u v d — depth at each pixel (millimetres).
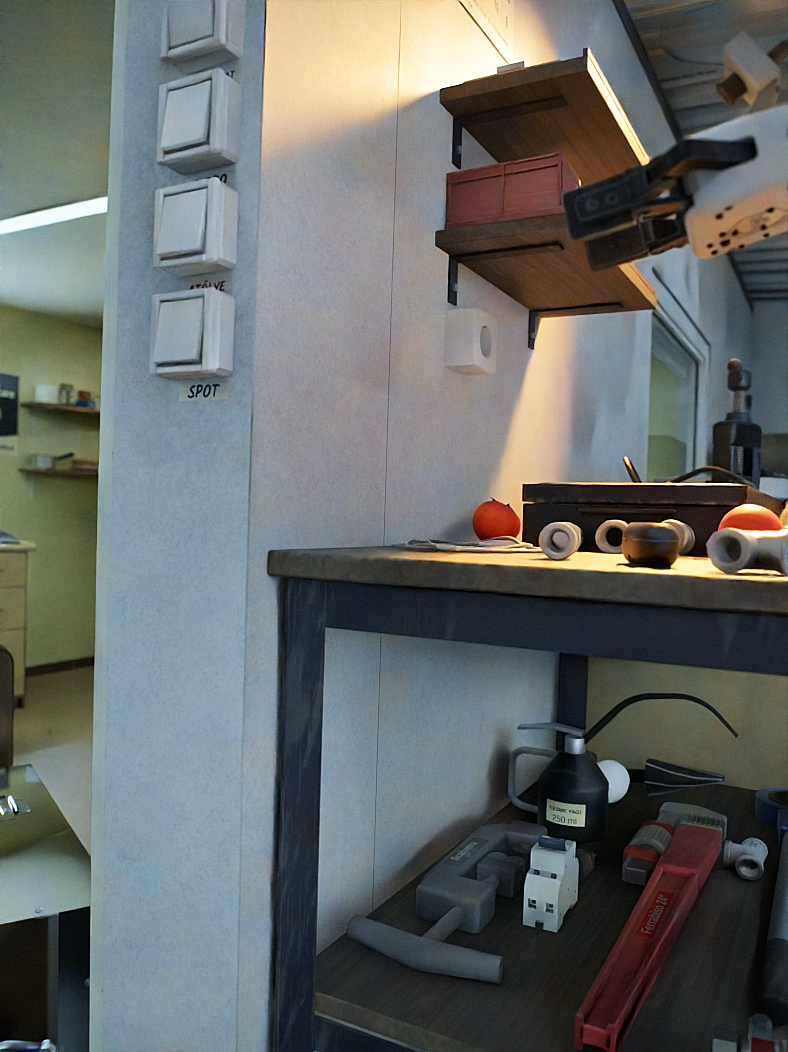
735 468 1485
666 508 915
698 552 899
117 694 774
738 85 508
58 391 4579
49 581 4575
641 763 1445
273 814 745
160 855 750
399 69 896
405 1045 997
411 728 979
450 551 781
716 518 890
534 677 1361
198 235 679
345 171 810
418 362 960
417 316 954
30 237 3169
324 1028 706
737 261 3442
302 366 759
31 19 1723
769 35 1818
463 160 1048
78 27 1751
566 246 972
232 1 684
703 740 1396
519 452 1261
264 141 698
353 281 830
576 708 1446
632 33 1783
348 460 835
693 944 816
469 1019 683
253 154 699
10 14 1706
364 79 834
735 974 761
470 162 1067
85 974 895
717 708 1385
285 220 728
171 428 742
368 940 772
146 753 757
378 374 881
